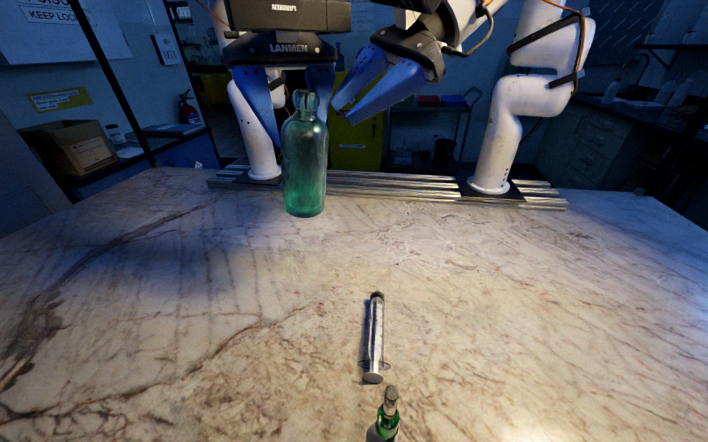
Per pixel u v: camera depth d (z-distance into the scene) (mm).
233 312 501
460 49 343
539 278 550
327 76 342
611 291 516
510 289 528
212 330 470
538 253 614
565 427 338
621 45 2346
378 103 304
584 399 363
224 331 468
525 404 360
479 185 805
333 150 2964
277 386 389
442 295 520
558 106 613
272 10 243
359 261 609
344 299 519
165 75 2004
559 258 598
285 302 517
